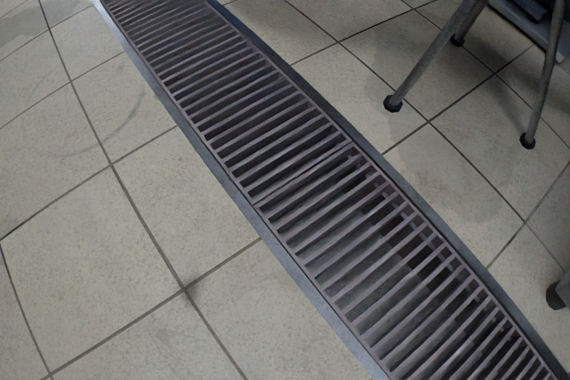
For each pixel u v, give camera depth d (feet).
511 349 1.094
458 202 1.354
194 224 1.287
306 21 1.808
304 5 1.875
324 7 1.873
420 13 1.899
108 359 1.056
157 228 1.275
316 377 1.064
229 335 1.118
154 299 1.160
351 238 1.698
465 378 1.073
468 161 1.443
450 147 1.472
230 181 1.367
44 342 1.057
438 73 1.673
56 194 1.322
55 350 1.049
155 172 1.379
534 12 1.764
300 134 1.517
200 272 1.209
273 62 1.674
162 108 1.522
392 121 1.521
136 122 1.486
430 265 1.478
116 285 1.174
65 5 1.918
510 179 1.411
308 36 1.752
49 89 1.580
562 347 1.076
